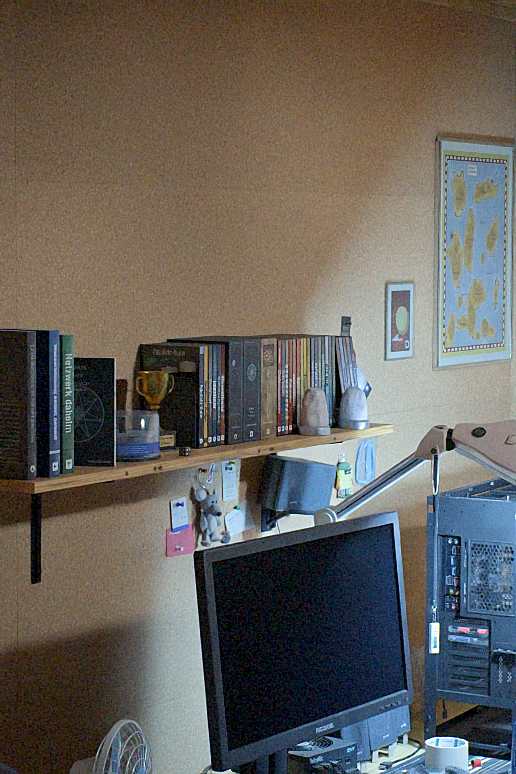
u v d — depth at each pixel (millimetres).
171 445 3637
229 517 4005
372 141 4439
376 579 3737
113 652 3692
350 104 4349
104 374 3358
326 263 4292
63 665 3565
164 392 3620
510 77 5030
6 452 3199
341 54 4306
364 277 4436
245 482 4054
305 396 3924
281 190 4122
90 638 3630
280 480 4007
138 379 3605
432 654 4164
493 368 5022
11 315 3397
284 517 4190
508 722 4339
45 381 3209
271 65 4067
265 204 4071
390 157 4514
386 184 4503
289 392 3921
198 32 3838
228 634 3351
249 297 4035
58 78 3478
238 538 4041
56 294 3500
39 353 3212
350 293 4386
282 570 3491
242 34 3970
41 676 3512
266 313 4093
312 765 3805
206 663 3311
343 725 3606
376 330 4494
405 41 4549
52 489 3192
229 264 3967
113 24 3606
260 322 4075
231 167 3958
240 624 3381
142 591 3763
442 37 4704
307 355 3975
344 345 4100
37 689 3504
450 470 4842
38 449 3225
